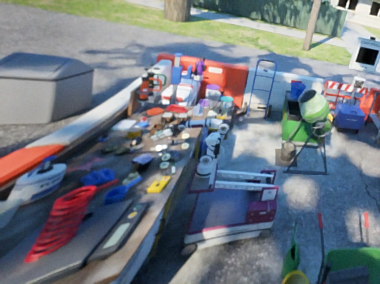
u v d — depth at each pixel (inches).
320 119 149.60
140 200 82.66
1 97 146.87
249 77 199.57
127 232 74.49
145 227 76.90
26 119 150.78
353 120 205.11
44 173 81.94
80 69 152.19
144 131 107.10
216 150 93.41
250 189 110.42
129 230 74.86
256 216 107.94
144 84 111.39
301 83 199.90
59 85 147.55
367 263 97.22
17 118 150.39
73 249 71.74
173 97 135.36
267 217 109.87
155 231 95.66
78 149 95.53
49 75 144.93
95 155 94.90
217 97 157.97
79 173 89.34
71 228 71.69
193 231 101.18
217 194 116.09
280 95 209.89
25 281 68.88
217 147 93.09
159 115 117.81
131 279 94.71
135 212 77.89
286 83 208.03
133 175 86.79
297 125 170.96
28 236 74.72
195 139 109.44
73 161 92.85
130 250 73.06
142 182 87.50
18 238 77.07
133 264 87.96
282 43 396.41
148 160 90.06
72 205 68.57
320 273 97.40
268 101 191.11
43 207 81.91
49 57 147.78
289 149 166.43
